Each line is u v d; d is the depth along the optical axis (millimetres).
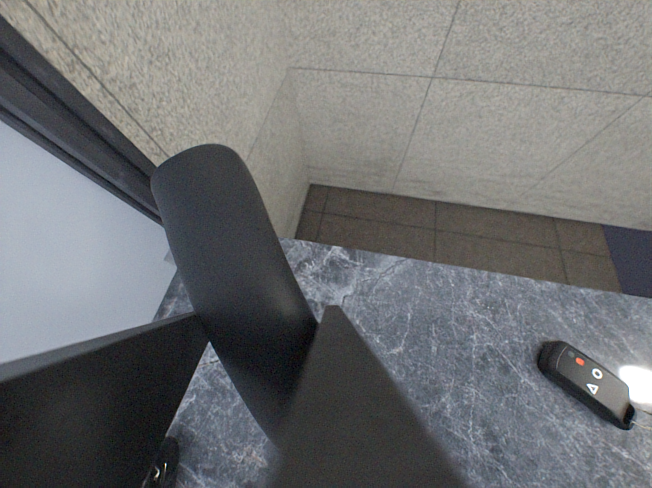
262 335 83
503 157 881
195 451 183
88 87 238
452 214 1162
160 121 328
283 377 84
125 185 154
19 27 184
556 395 186
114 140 142
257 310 84
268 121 662
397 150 959
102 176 147
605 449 170
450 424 182
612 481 162
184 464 180
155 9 291
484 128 792
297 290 96
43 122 109
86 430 53
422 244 1103
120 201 179
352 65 698
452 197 1155
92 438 54
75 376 51
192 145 396
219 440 186
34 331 140
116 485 59
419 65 661
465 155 910
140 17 276
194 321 95
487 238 1098
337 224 1173
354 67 702
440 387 193
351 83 748
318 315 223
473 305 219
